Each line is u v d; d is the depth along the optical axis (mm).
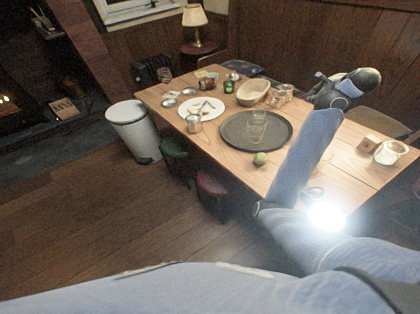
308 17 1434
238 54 2163
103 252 1446
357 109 1388
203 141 1100
